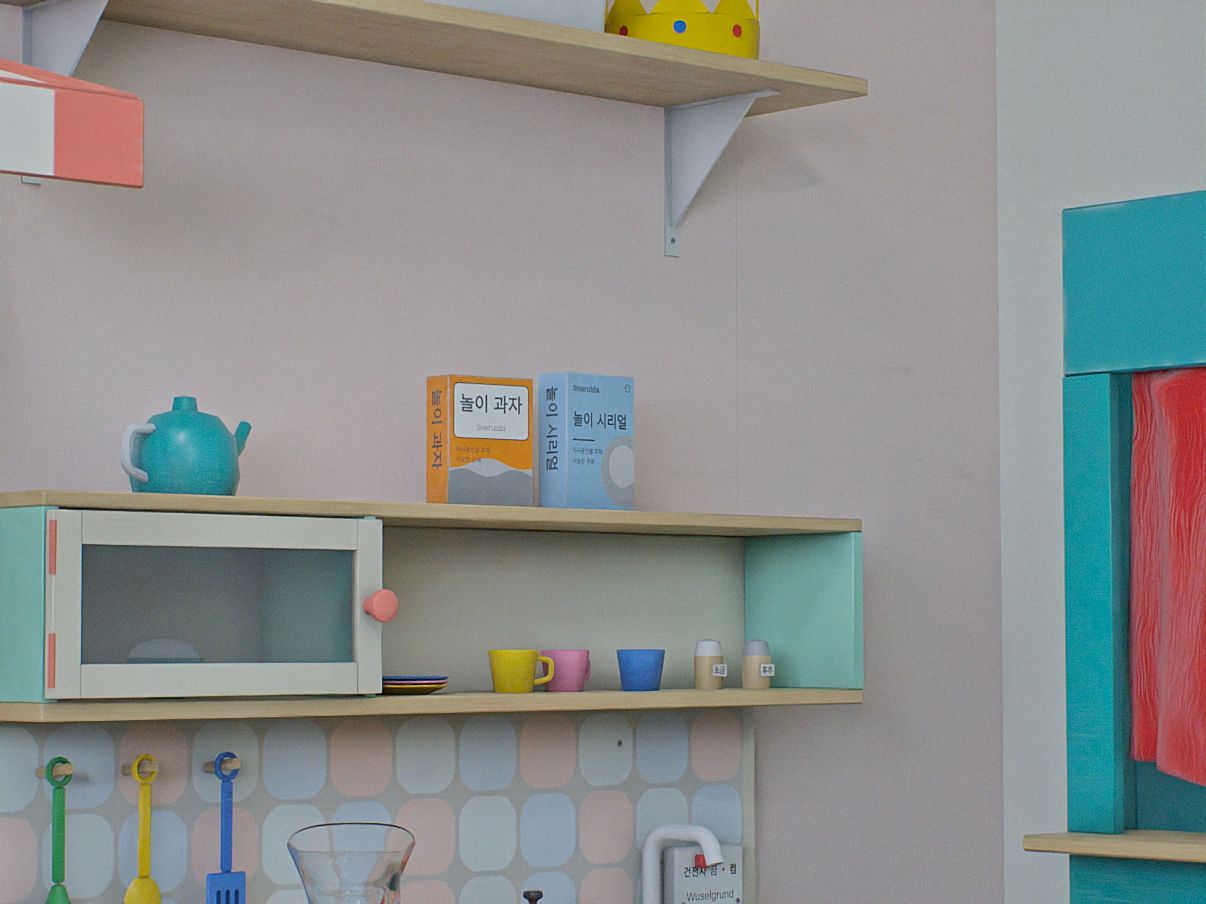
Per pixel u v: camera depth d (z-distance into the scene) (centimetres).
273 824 292.8
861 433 353.9
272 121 299.9
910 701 357.3
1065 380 310.7
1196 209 299.5
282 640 290.3
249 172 297.7
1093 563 307.1
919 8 364.1
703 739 331.2
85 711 260.6
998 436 370.0
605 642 322.5
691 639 330.8
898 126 360.6
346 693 277.5
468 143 316.4
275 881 292.7
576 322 325.2
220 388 294.2
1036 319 366.7
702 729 331.2
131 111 241.8
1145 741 306.8
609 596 323.2
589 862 319.4
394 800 302.7
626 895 322.7
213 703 269.4
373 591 280.0
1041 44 367.8
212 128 295.0
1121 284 305.9
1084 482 308.4
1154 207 303.3
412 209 311.1
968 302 367.5
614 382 312.8
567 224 325.0
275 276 299.2
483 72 314.1
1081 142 362.7
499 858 311.3
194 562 288.3
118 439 286.2
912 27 363.1
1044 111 367.1
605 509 311.0
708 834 315.1
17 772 274.4
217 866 288.3
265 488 297.2
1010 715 367.2
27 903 274.5
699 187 332.2
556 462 308.1
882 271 357.6
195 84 294.0
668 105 333.6
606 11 321.9
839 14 354.7
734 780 334.0
